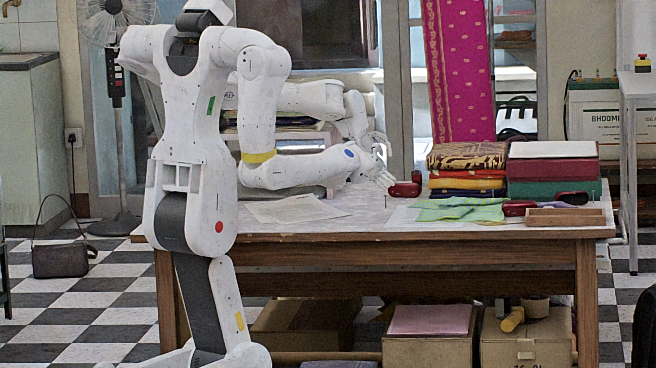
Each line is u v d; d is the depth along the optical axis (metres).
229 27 4.042
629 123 6.558
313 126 4.801
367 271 5.159
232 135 4.809
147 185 4.170
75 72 8.178
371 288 5.217
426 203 4.659
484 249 4.394
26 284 6.978
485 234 4.322
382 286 5.211
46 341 6.086
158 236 4.146
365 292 5.222
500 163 4.651
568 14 7.792
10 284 6.990
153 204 4.146
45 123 7.926
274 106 3.964
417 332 4.549
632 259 6.660
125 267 7.210
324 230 4.389
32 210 7.832
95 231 7.882
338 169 4.183
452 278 5.175
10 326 6.317
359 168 4.265
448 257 4.411
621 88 7.257
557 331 4.540
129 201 8.269
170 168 4.176
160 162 4.146
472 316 4.729
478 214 4.495
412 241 4.417
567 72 7.844
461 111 7.684
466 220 4.424
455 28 7.620
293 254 4.469
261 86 3.933
